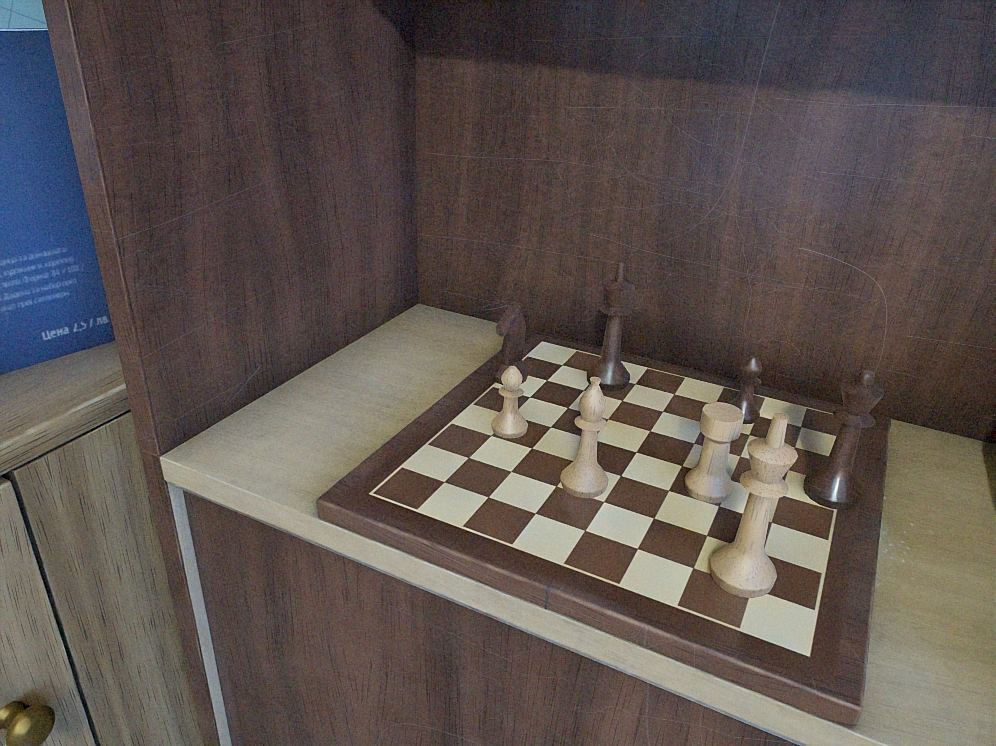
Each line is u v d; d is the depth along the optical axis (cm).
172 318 44.9
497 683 42.2
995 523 44.2
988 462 50.0
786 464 32.9
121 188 39.8
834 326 53.8
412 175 64.1
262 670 53.6
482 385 53.6
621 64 53.2
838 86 47.7
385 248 63.1
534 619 37.2
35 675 49.4
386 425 51.0
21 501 46.2
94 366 52.5
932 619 37.1
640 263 58.5
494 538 39.0
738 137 51.6
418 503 41.3
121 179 39.7
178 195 43.2
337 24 51.4
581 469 42.3
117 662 56.1
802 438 49.0
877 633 36.2
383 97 57.9
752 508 34.9
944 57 44.7
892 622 36.9
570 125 56.7
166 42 40.1
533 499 42.1
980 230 47.4
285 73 48.2
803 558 38.6
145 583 56.7
